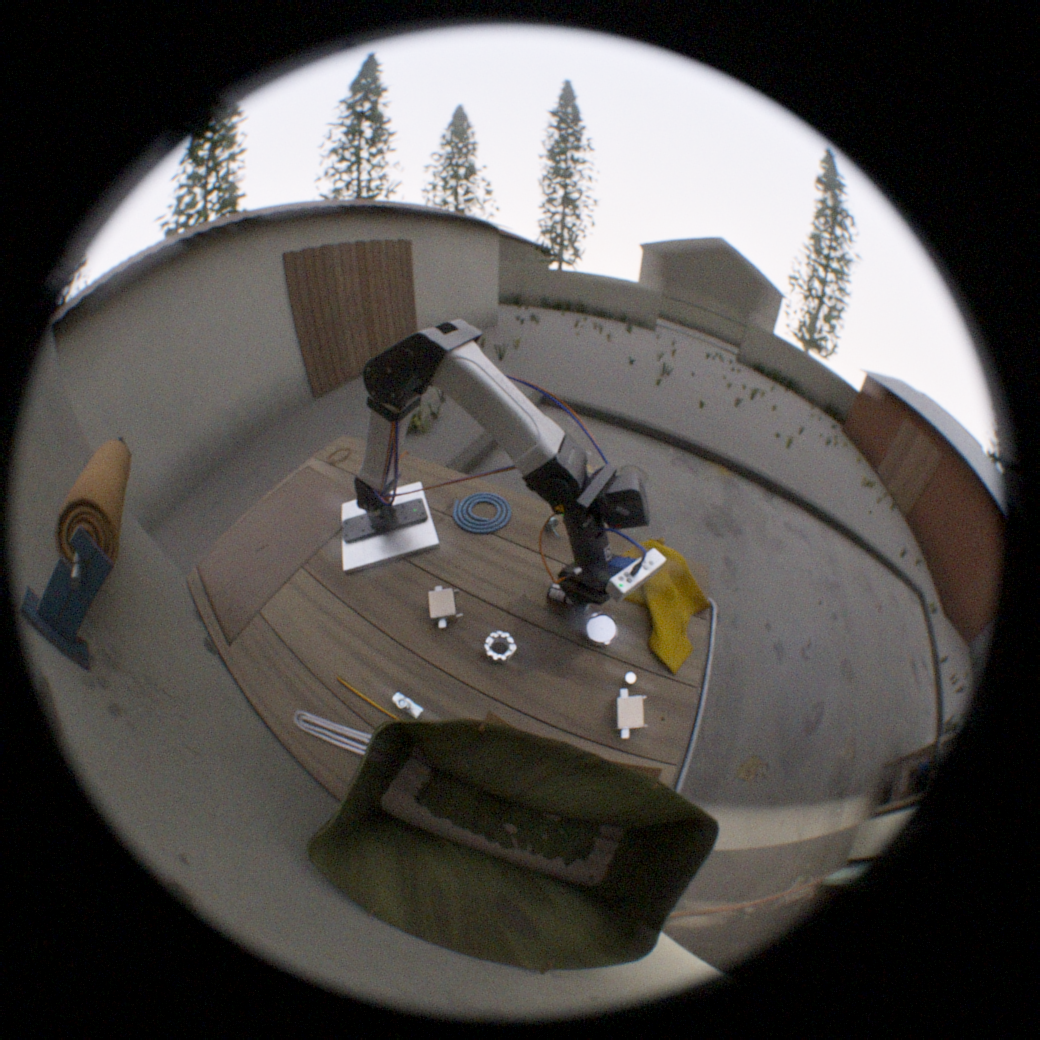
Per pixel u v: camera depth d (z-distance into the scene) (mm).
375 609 493
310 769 278
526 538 618
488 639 434
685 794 699
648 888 107
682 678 406
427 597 517
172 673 179
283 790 190
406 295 3569
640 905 88
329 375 3166
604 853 213
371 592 517
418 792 287
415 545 577
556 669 433
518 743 222
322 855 97
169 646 216
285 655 407
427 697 394
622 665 433
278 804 155
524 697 401
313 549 576
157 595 271
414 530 604
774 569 1483
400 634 465
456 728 223
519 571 562
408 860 144
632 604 512
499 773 221
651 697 390
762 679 1000
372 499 497
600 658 443
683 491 1995
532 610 506
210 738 157
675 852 130
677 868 101
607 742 346
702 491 2011
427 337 246
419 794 285
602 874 185
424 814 263
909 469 1936
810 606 1248
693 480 2102
